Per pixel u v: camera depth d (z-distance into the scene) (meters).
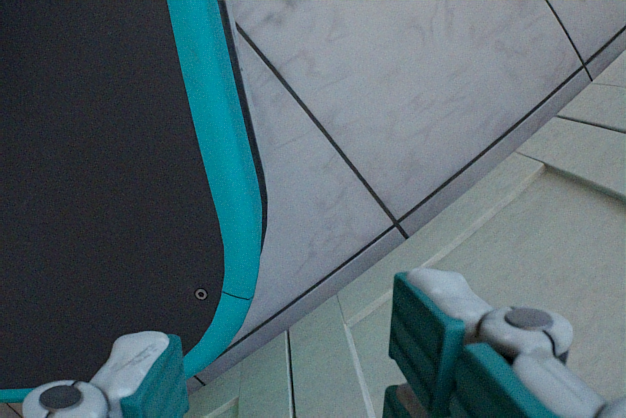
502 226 0.360
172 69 0.238
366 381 0.323
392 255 0.439
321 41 0.489
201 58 0.240
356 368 0.333
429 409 0.068
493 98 0.518
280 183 0.528
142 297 0.272
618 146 0.306
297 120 0.510
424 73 0.505
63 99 0.237
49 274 0.264
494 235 0.359
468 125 0.525
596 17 0.496
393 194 0.540
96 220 0.257
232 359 0.585
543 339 0.056
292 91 0.503
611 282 0.229
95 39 0.230
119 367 0.074
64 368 0.283
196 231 0.263
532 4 0.489
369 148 0.524
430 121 0.521
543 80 0.515
